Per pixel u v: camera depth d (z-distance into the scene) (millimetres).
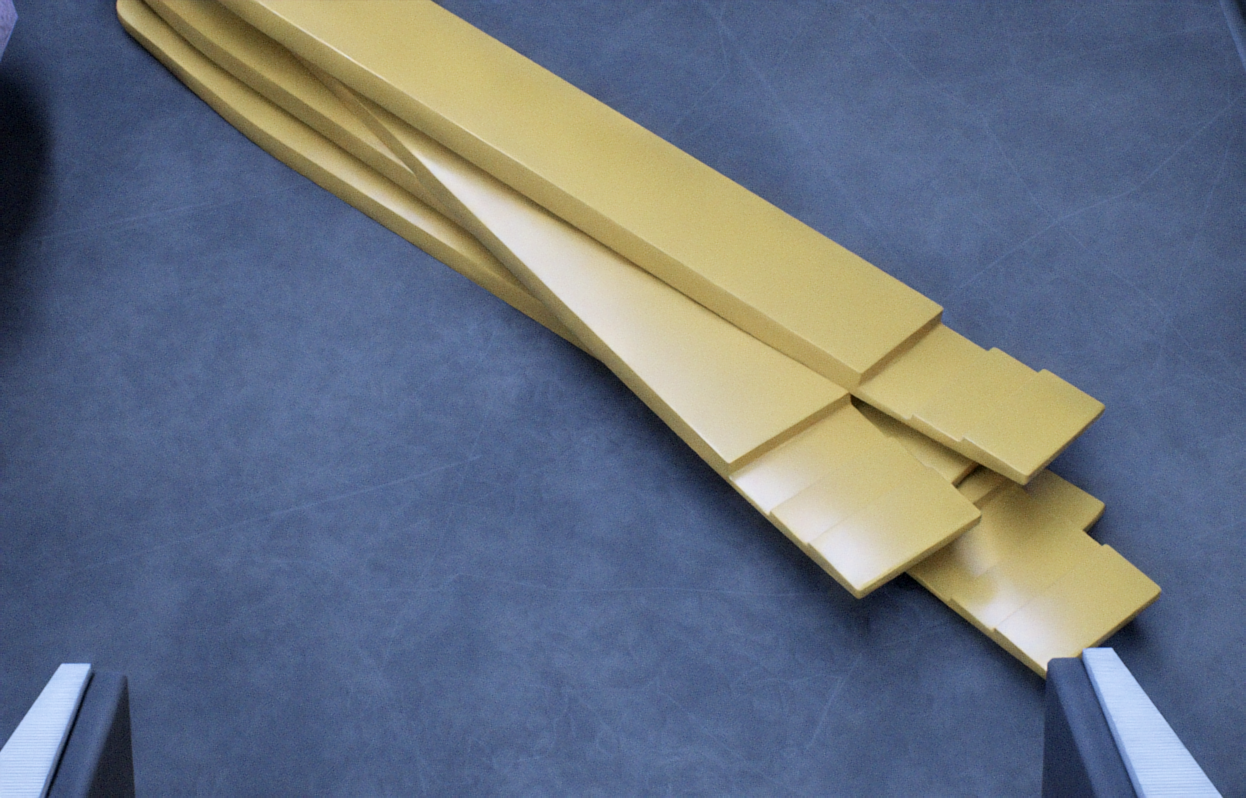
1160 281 323
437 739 284
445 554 299
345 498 303
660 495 304
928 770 282
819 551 285
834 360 297
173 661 290
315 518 302
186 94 342
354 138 326
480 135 313
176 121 339
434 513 302
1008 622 286
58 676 167
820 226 328
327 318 319
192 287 322
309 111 329
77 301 321
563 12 351
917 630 293
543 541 300
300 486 304
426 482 305
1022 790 281
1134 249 326
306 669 290
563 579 297
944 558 293
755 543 300
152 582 296
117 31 349
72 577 297
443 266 324
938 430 293
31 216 329
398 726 285
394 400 312
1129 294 322
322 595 295
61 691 165
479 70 322
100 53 346
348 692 288
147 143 337
